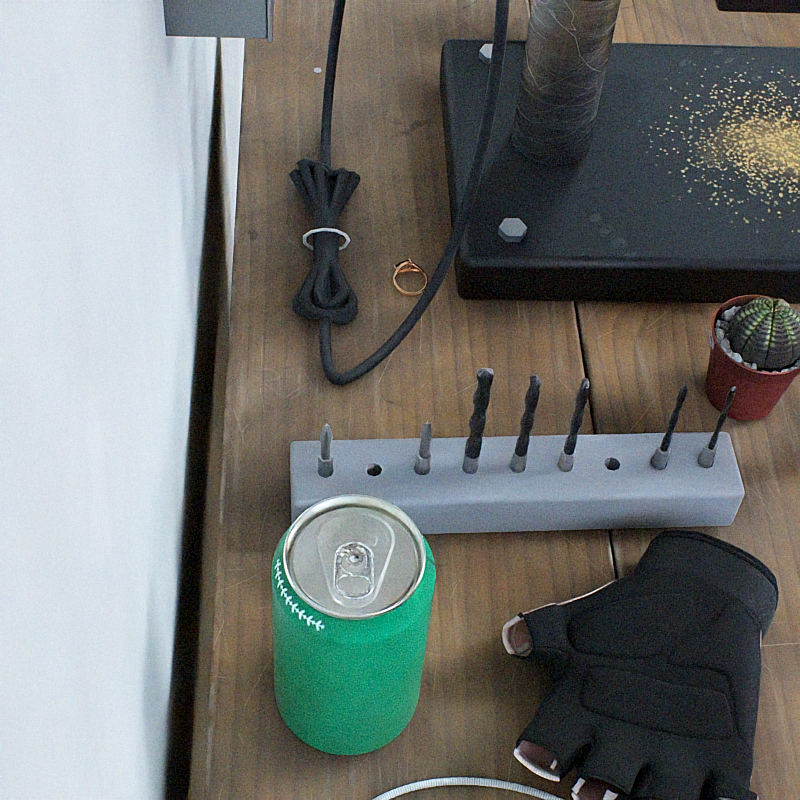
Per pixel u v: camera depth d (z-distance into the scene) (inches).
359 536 22.25
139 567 21.33
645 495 27.32
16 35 12.03
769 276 31.39
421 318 31.42
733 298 29.58
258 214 33.18
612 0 29.42
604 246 31.20
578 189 32.31
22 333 12.40
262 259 32.28
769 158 33.31
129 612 20.16
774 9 26.54
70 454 14.98
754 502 28.78
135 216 20.47
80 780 15.84
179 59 27.22
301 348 30.68
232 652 26.00
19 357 12.28
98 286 16.89
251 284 31.77
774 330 28.18
